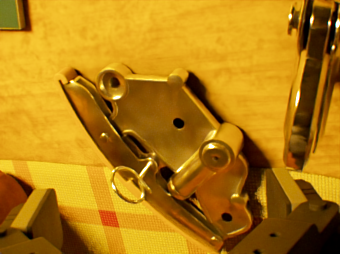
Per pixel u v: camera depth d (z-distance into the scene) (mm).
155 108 244
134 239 287
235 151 230
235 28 226
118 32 243
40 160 287
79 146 275
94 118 253
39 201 182
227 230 258
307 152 136
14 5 248
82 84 254
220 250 263
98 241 295
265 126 239
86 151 275
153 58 243
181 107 239
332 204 154
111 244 293
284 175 185
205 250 262
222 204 253
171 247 281
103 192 280
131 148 260
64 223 298
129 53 245
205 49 234
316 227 134
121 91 249
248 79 233
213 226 260
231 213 253
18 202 277
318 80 130
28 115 277
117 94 250
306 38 132
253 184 251
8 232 155
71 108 254
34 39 258
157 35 238
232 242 268
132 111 249
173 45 237
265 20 220
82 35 249
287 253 118
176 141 247
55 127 275
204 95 242
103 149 259
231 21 225
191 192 251
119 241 291
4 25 254
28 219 167
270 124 238
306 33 132
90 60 253
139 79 239
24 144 286
